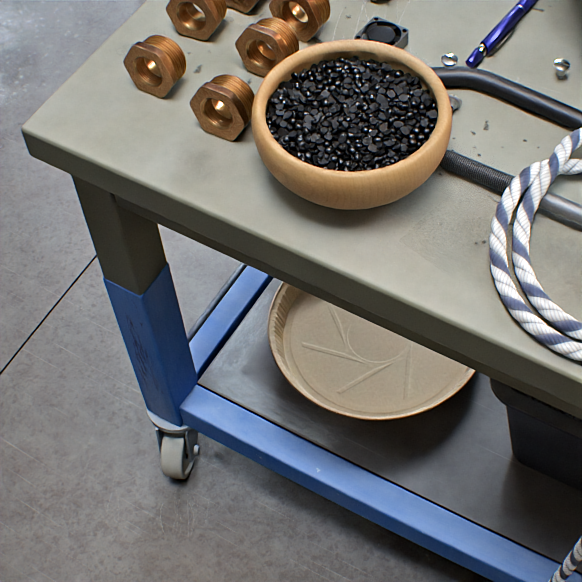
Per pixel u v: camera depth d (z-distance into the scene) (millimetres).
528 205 737
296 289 1251
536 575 1050
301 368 1201
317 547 1233
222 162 802
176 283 1455
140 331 1061
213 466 1299
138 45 815
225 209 776
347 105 754
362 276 738
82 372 1382
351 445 1146
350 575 1211
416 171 720
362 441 1148
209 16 855
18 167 1592
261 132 735
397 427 1156
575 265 734
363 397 1176
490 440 1141
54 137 827
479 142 802
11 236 1516
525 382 720
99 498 1279
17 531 1257
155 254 992
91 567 1228
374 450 1141
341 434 1154
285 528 1248
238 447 1176
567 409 759
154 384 1150
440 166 790
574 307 715
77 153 817
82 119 836
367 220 765
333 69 777
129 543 1244
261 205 777
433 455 1134
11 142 1623
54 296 1453
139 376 1157
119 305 1041
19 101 1674
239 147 810
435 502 1104
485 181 766
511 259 740
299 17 880
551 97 827
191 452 1254
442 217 763
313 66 787
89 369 1384
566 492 1100
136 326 1057
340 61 786
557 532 1075
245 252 791
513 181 743
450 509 1098
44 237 1512
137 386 1367
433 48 863
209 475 1292
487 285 728
